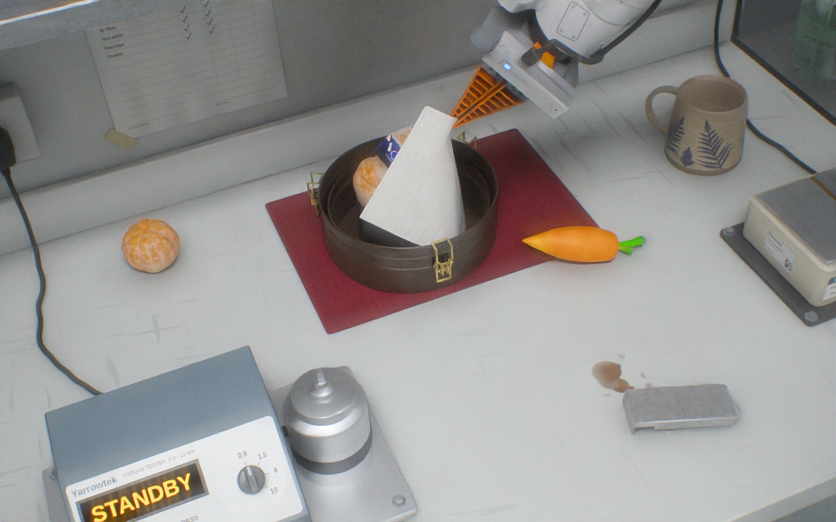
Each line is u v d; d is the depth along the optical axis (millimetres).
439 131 1097
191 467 937
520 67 942
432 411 1085
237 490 941
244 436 953
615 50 1474
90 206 1304
